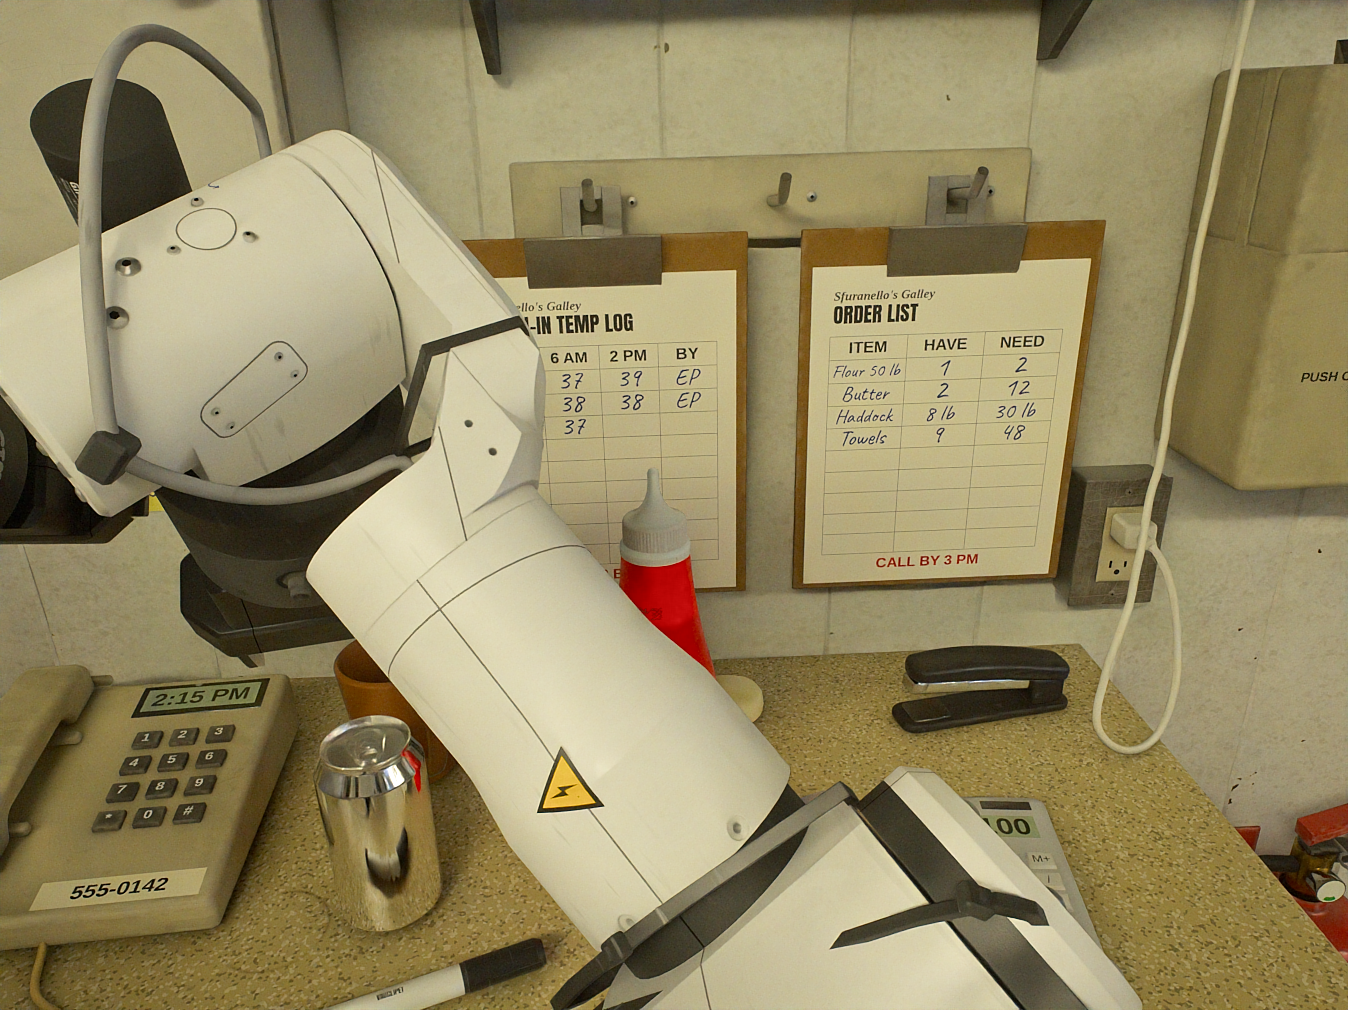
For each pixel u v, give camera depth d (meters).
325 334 0.272
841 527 0.812
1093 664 0.875
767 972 0.216
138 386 0.243
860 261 0.730
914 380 0.766
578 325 0.739
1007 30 0.708
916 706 0.806
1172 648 0.920
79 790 0.678
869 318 0.746
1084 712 0.808
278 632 0.420
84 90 0.274
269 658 0.884
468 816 0.710
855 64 0.713
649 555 0.612
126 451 0.235
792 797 0.263
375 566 0.246
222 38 0.554
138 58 0.557
